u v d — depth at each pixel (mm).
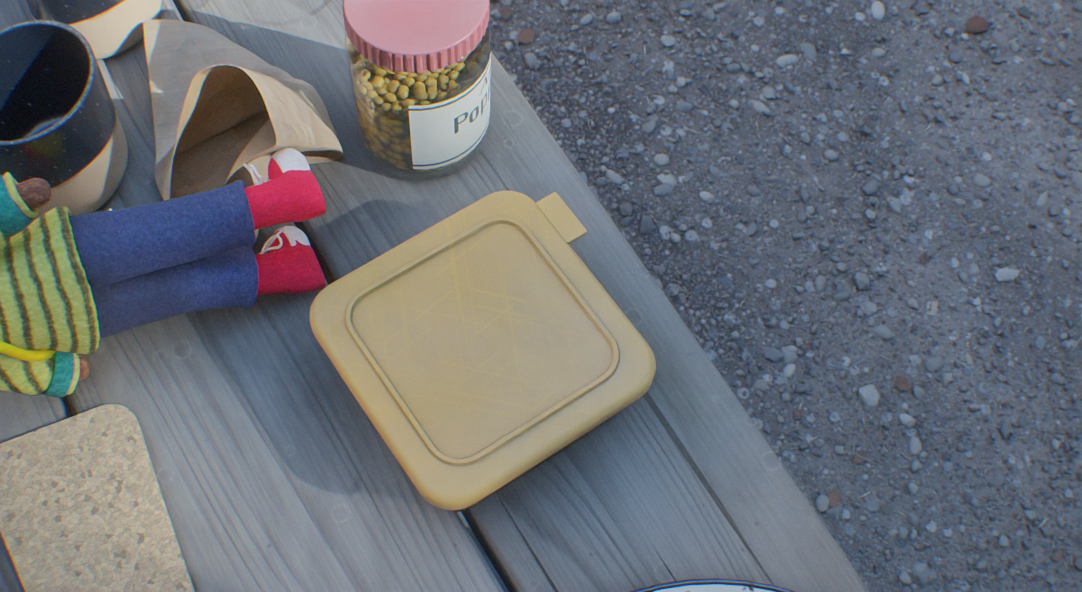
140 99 754
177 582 614
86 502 631
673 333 696
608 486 654
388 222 721
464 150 719
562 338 633
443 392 616
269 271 664
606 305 642
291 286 671
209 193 625
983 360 1527
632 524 645
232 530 633
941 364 1523
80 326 600
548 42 1725
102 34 740
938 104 1708
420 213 724
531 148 748
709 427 671
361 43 636
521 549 636
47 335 600
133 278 623
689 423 672
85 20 724
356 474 650
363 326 631
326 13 790
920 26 1777
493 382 620
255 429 659
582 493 651
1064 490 1450
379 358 623
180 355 676
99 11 722
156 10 770
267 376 673
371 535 636
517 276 648
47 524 624
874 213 1616
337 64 771
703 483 657
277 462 651
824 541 644
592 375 624
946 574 1397
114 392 664
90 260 591
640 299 705
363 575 626
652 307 703
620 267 714
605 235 723
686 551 639
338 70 769
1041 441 1480
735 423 673
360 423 664
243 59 744
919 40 1765
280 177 639
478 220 662
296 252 676
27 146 629
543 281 647
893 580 1394
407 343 627
